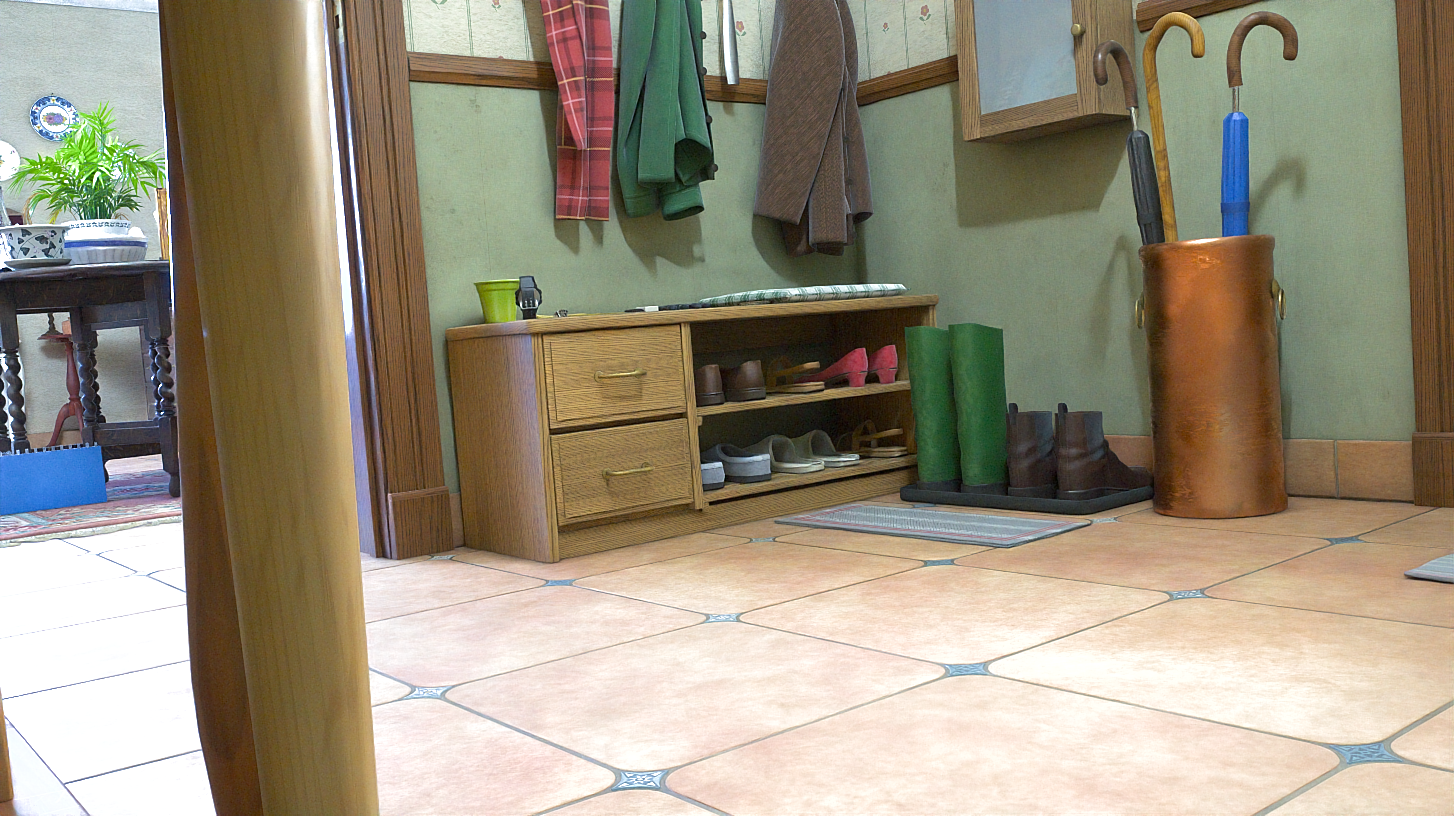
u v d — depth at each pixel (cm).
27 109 721.8
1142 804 101.3
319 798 24.7
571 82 262.6
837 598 185.7
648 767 119.1
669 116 269.8
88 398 399.5
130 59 756.1
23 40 720.4
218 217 23.8
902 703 132.8
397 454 251.1
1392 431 228.3
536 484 234.3
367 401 253.4
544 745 128.0
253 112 23.6
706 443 300.7
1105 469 248.7
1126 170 266.2
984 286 299.2
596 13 269.2
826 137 299.3
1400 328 225.5
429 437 254.8
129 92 755.8
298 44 24.1
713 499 257.6
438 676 158.3
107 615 214.8
